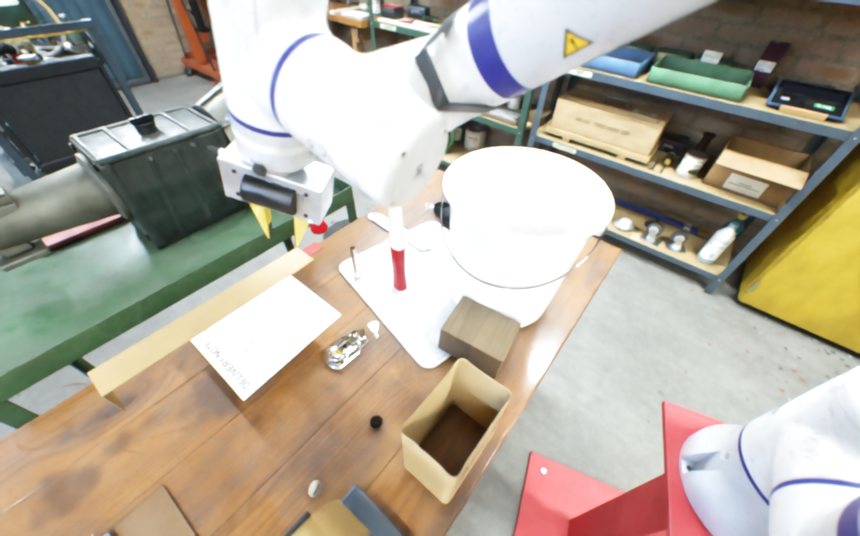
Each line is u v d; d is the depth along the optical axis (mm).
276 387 589
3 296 675
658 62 1516
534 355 649
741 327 1659
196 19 3361
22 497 469
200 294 1686
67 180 643
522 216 742
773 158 1552
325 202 484
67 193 640
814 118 1256
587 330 1616
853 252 1354
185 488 482
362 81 280
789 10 1401
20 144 1465
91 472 492
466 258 585
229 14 282
